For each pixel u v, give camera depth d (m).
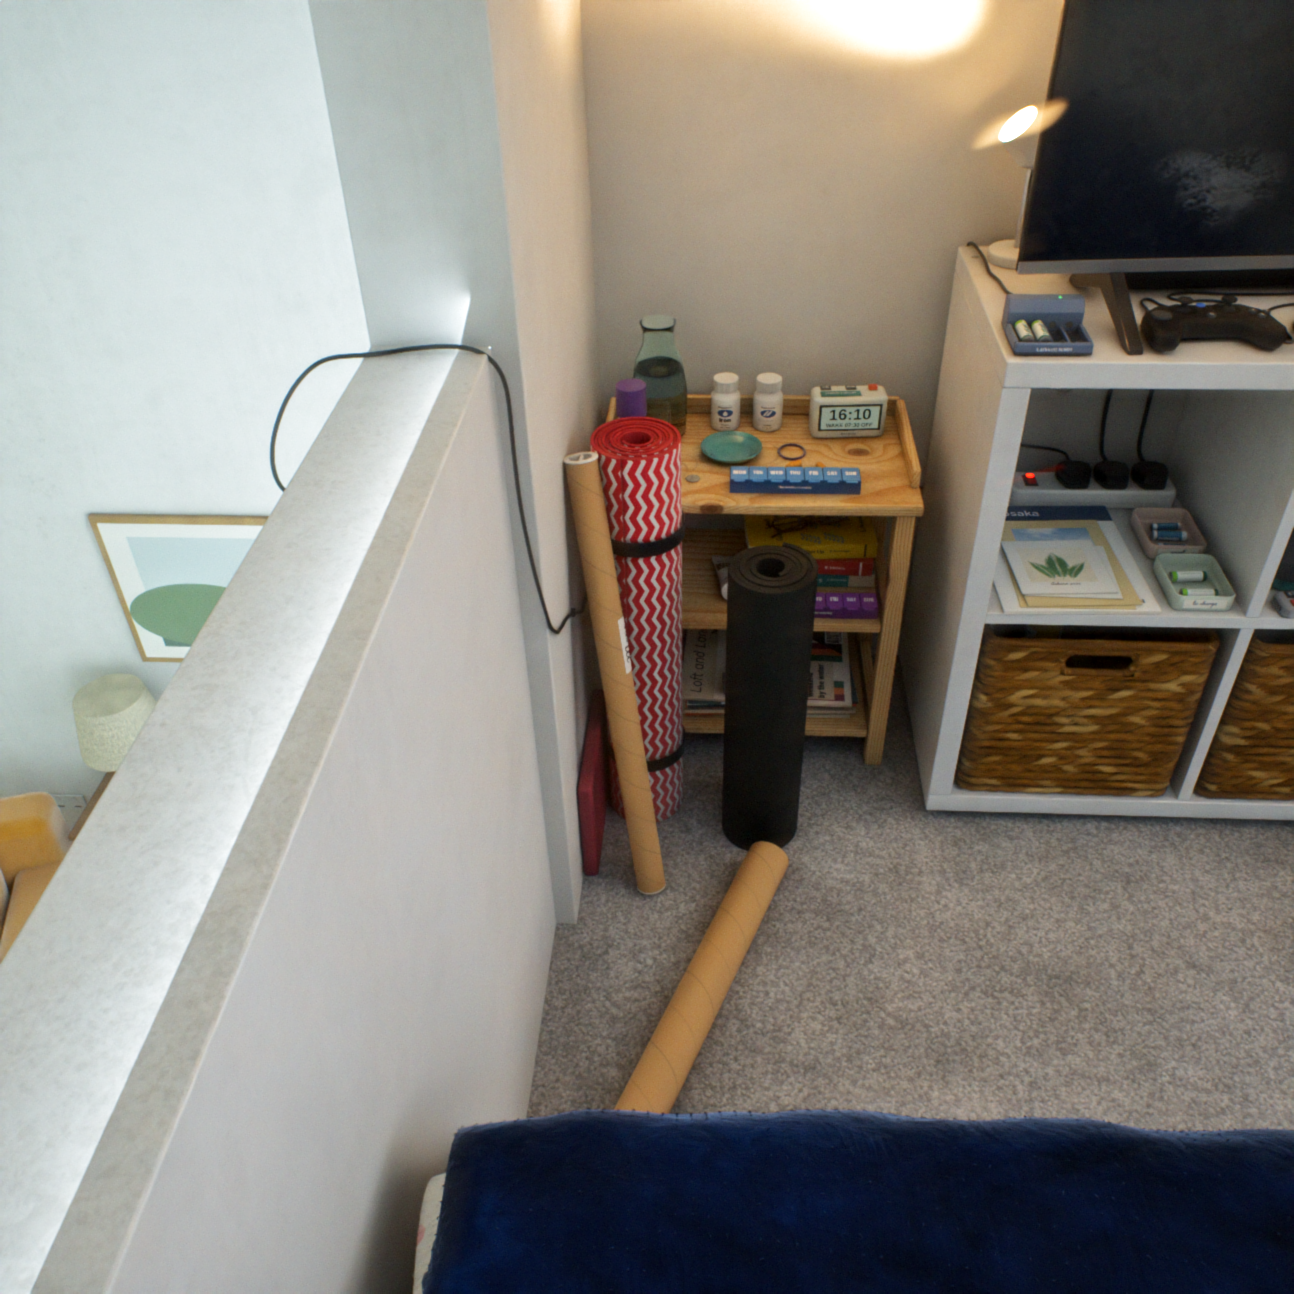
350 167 1.027
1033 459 1.875
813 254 1.690
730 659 1.578
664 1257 0.707
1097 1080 1.462
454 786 1.009
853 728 1.876
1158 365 1.332
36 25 2.915
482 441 1.097
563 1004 1.566
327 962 0.687
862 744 1.955
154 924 0.581
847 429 1.741
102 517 3.812
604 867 1.754
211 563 3.902
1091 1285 0.693
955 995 1.564
